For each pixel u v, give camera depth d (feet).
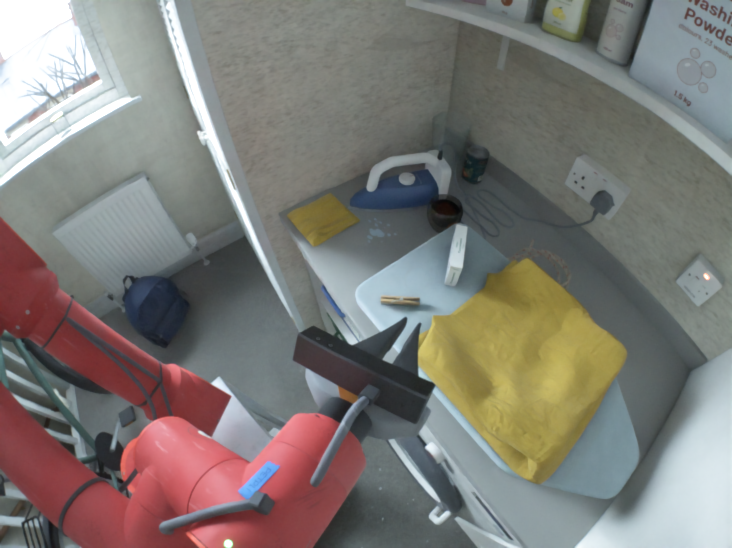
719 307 1.469
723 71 0.671
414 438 2.410
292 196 2.837
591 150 2.023
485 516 1.914
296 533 0.556
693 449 1.085
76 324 1.102
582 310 1.667
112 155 3.843
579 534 1.297
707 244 1.446
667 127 1.401
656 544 0.755
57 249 4.068
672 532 0.732
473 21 1.585
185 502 0.596
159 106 3.838
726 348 1.461
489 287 1.938
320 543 3.454
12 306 0.842
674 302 1.843
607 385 1.388
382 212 2.819
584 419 1.401
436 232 2.673
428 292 1.984
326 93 2.268
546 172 2.518
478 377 1.551
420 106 2.894
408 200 2.739
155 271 5.493
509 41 2.091
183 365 4.994
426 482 3.048
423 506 3.740
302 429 0.768
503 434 1.314
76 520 0.511
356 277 2.435
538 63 2.006
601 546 1.078
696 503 0.744
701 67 0.758
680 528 0.708
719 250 1.368
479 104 2.768
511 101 2.440
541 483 1.220
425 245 2.197
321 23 1.814
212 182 5.344
